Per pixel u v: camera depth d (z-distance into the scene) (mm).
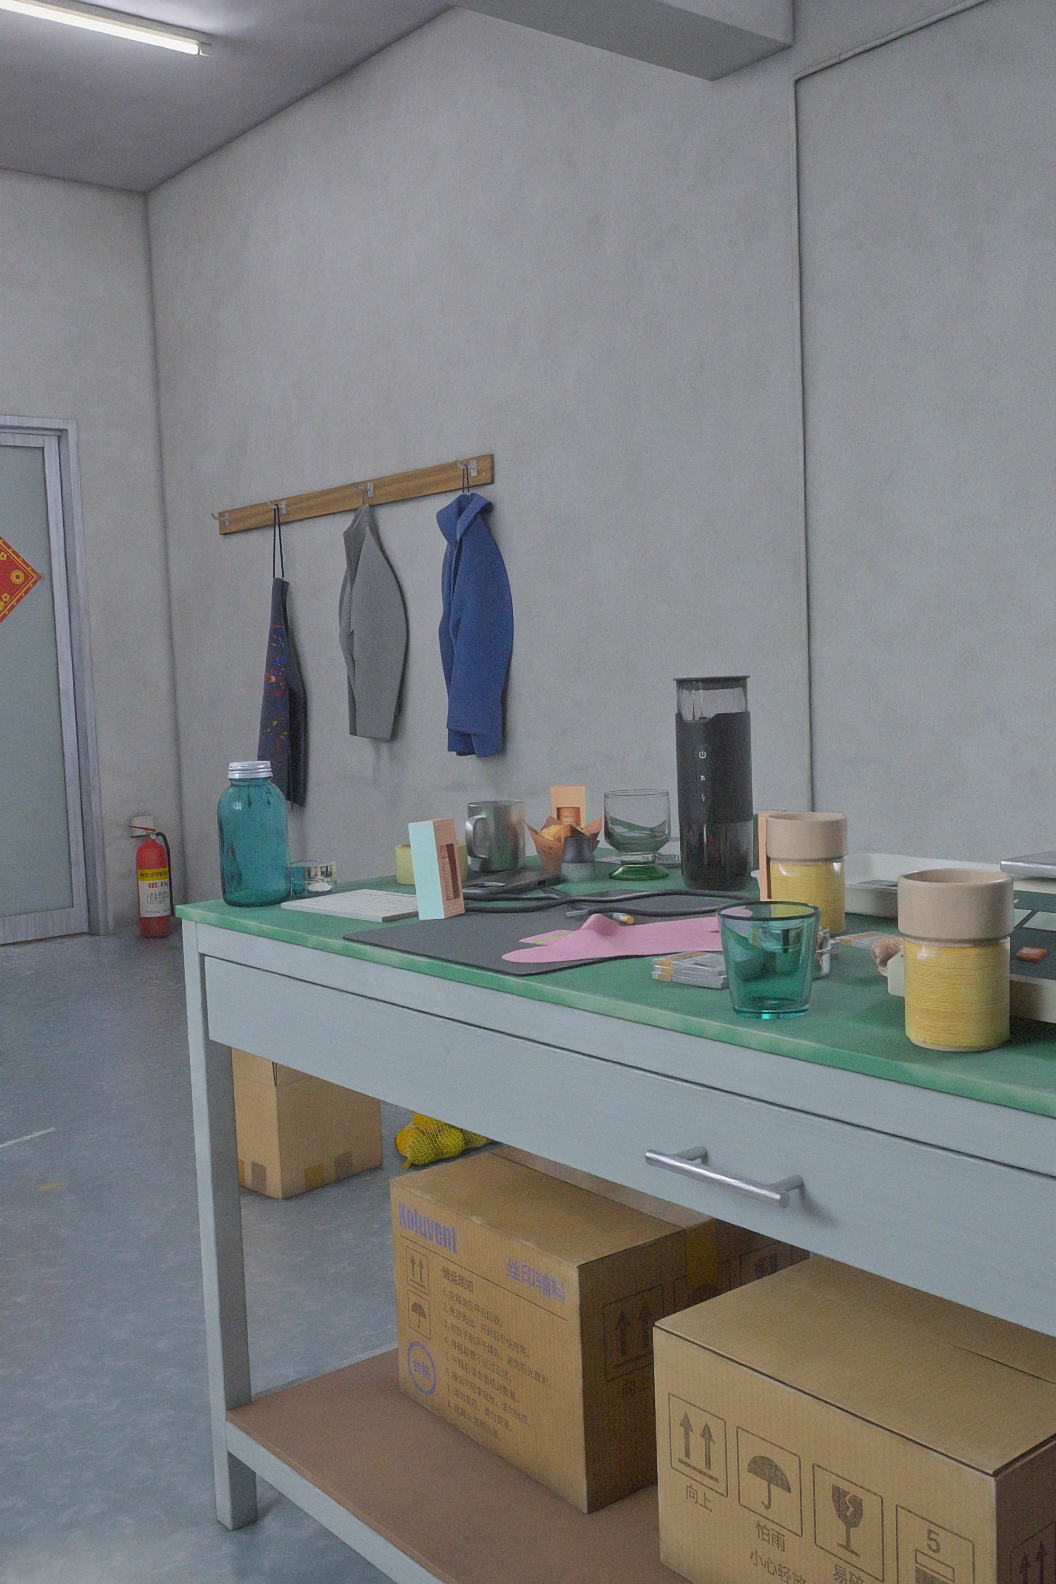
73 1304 2672
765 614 4015
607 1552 1588
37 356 6275
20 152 5970
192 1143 3569
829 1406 1367
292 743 5946
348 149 5330
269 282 5813
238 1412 1922
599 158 4358
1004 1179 1001
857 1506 1351
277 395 5836
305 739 5887
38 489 6418
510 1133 1417
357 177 5301
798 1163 1141
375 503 5350
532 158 4582
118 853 6584
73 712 6534
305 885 1911
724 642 4137
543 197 4558
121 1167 3413
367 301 5317
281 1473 1820
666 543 4278
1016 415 3394
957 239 3473
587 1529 1632
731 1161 1195
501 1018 1406
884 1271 1086
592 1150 1326
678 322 4171
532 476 4705
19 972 5776
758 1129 1170
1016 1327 1494
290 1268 2795
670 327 4196
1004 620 3461
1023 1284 996
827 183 3743
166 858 6458
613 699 4502
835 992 1271
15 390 6224
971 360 3471
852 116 3669
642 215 4244
